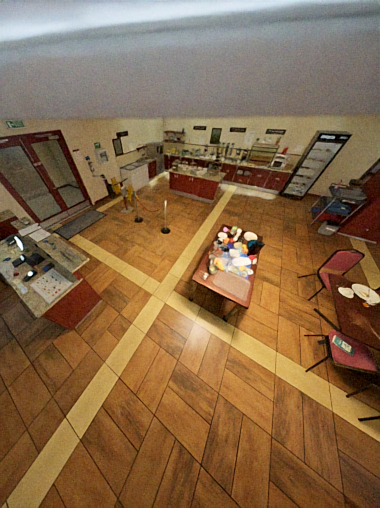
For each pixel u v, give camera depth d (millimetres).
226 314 2420
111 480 1368
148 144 6121
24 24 393
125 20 387
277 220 4300
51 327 2327
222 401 1717
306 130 4463
